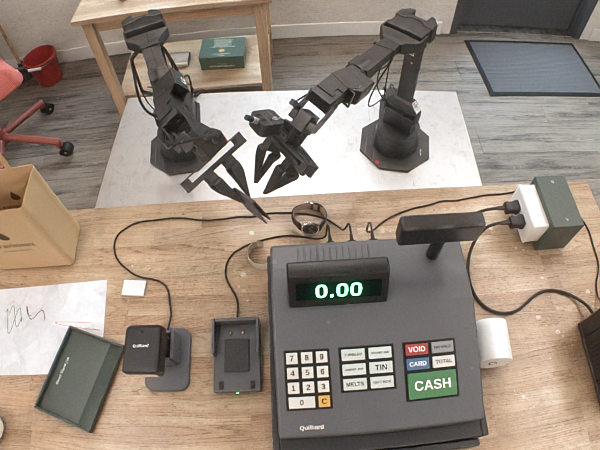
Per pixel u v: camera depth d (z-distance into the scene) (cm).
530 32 285.0
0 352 87.4
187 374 84.3
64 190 224.6
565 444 75.2
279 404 68.6
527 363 84.1
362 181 126.2
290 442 69.2
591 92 253.4
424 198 105.0
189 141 77.0
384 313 72.0
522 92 252.6
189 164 130.0
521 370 83.4
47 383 83.2
